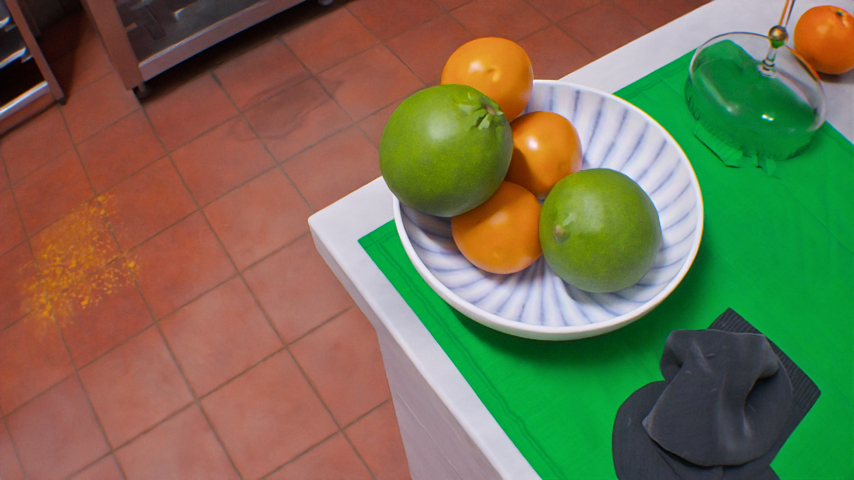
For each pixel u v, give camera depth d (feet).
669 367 1.211
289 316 4.614
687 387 1.086
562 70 5.717
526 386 1.252
